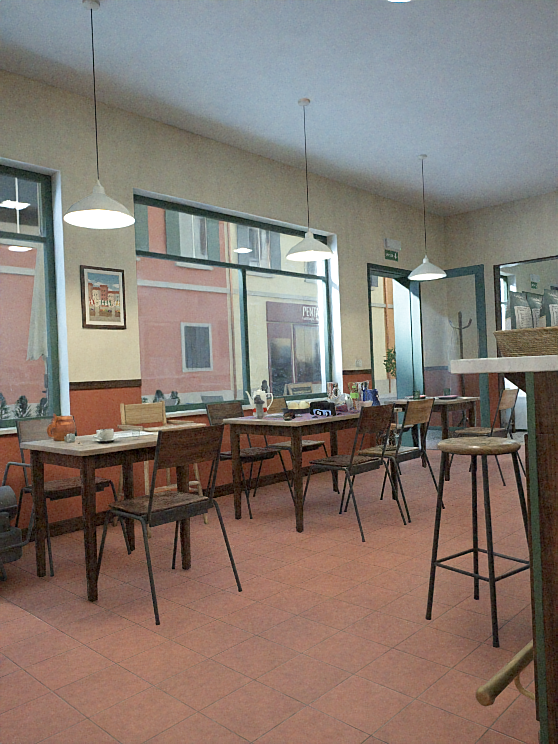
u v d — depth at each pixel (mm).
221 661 2224
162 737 1771
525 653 1770
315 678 2074
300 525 3945
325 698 1945
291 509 4627
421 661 2162
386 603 2707
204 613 2678
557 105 4875
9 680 2147
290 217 6018
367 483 5546
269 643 2356
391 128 5205
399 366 7888
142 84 4242
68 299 4250
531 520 1499
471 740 1697
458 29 3710
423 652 2230
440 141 5555
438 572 3084
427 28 3685
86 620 2655
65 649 2377
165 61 3945
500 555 2575
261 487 5563
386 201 7325
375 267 7091
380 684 2017
